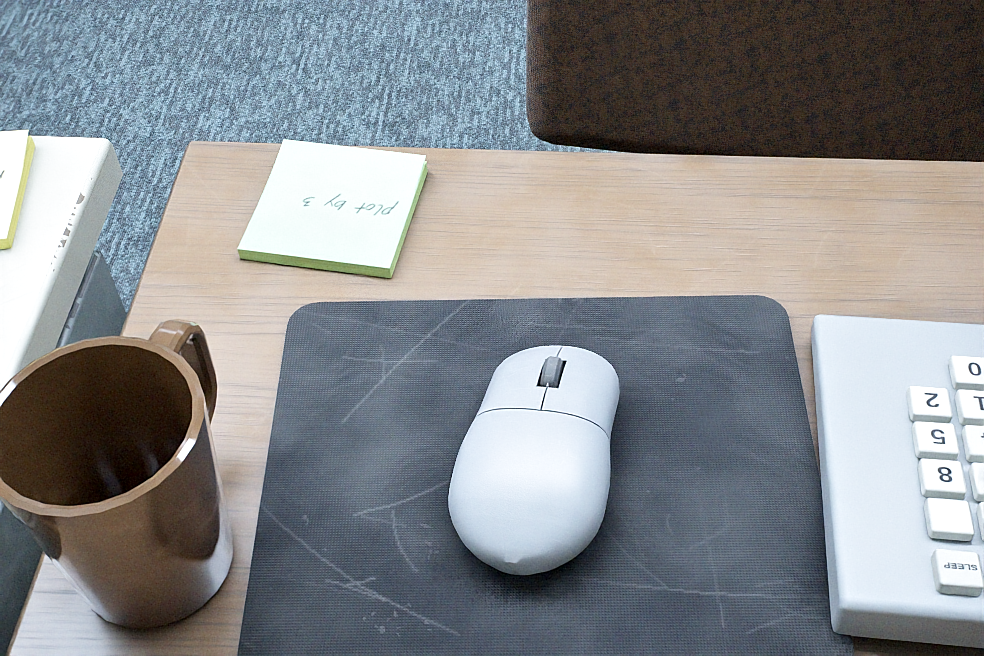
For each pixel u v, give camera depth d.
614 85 0.831
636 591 0.483
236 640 0.479
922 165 0.638
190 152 0.660
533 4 0.808
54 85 1.877
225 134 1.795
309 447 0.531
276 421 0.540
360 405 0.544
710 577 0.486
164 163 1.759
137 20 1.977
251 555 0.502
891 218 0.614
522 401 0.500
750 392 0.543
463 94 1.838
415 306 0.581
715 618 0.474
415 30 1.941
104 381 0.463
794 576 0.485
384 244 0.603
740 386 0.545
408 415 0.540
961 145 0.811
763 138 0.836
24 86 1.877
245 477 0.527
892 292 0.583
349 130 1.793
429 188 0.638
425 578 0.489
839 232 0.609
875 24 0.765
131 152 1.775
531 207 0.626
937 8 0.751
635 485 0.514
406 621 0.477
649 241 0.609
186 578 0.463
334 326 0.574
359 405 0.544
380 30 1.943
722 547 0.494
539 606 0.480
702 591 0.482
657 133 0.850
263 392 0.556
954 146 0.812
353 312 0.579
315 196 0.625
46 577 0.499
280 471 0.523
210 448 0.442
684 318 0.571
